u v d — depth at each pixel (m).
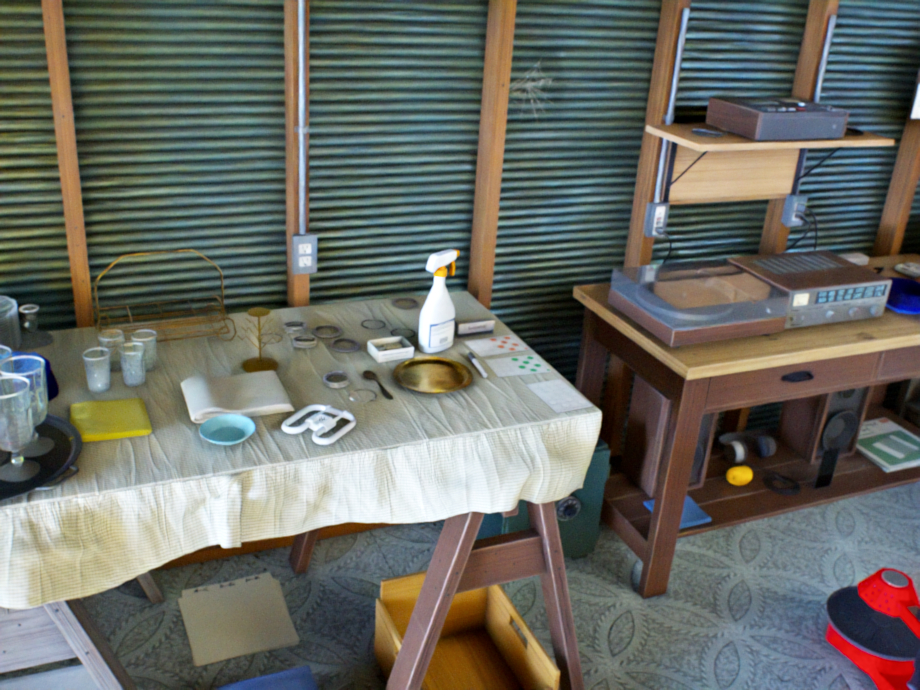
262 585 2.910
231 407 2.075
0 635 1.754
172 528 1.870
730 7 3.031
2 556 1.661
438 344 2.451
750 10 3.067
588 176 3.089
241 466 1.899
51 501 1.752
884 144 3.015
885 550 3.296
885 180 3.645
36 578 1.687
